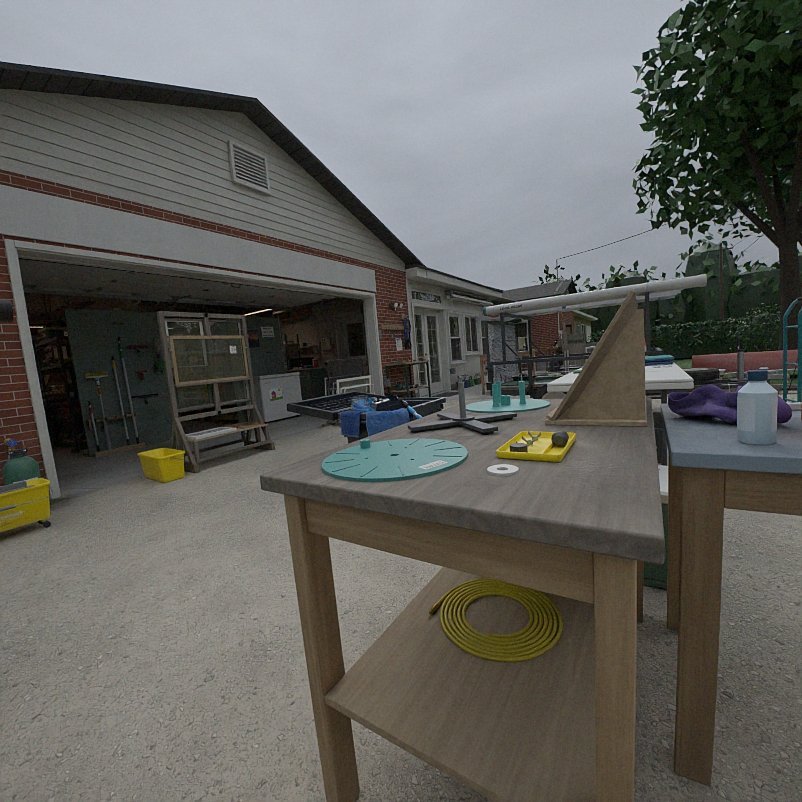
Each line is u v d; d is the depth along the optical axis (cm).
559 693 67.0
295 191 549.0
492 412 115.4
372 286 697.4
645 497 44.5
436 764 57.6
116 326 518.6
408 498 51.4
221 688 109.9
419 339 1667.0
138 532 231.1
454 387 990.2
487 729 61.7
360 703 68.8
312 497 61.9
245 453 434.2
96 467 426.3
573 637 80.0
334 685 73.7
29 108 303.7
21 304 299.1
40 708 106.0
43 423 310.3
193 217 422.4
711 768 72.8
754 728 83.7
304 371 902.1
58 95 320.5
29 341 303.3
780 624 113.3
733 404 82.3
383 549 59.0
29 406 305.2
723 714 88.0
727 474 65.7
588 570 42.4
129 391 524.9
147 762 88.8
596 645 41.7
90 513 272.5
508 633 83.1
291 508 68.2
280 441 488.5
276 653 122.5
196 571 179.0
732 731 83.7
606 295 400.0
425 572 162.6
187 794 81.1
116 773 86.4
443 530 52.4
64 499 312.2
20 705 107.3
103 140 349.6
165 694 108.9
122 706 105.5
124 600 158.9
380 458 71.3
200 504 273.5
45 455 311.1
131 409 525.7
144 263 377.1
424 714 65.5
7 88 291.4
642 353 80.1
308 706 101.8
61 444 627.8
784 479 61.5
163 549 205.1
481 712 64.9
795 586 129.4
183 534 223.1
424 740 60.8
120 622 144.2
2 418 291.3
